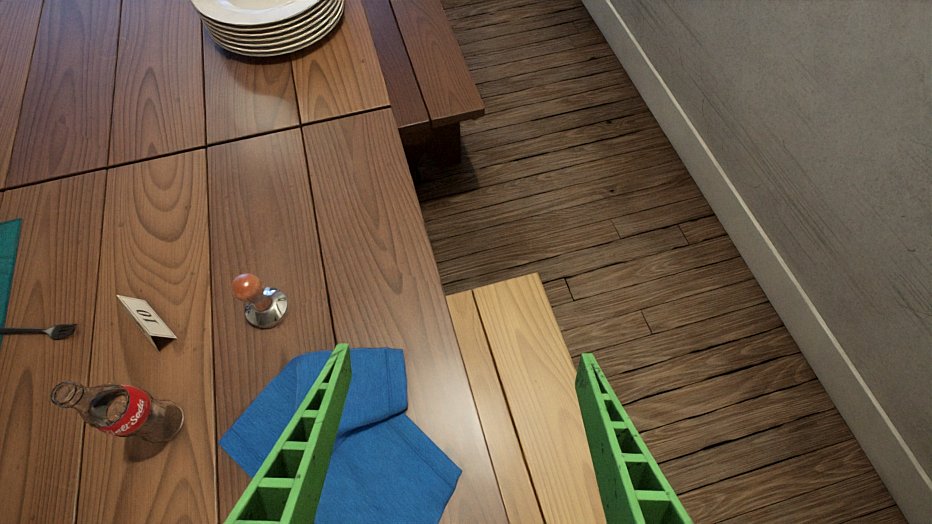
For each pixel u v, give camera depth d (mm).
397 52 1378
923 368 1079
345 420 570
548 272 1544
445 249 1591
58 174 801
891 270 1095
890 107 1009
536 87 1928
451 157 1715
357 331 662
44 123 855
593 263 1556
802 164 1257
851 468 1260
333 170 793
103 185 789
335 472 560
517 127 1832
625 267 1547
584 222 1629
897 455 1182
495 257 1573
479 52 2030
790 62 1216
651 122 1829
